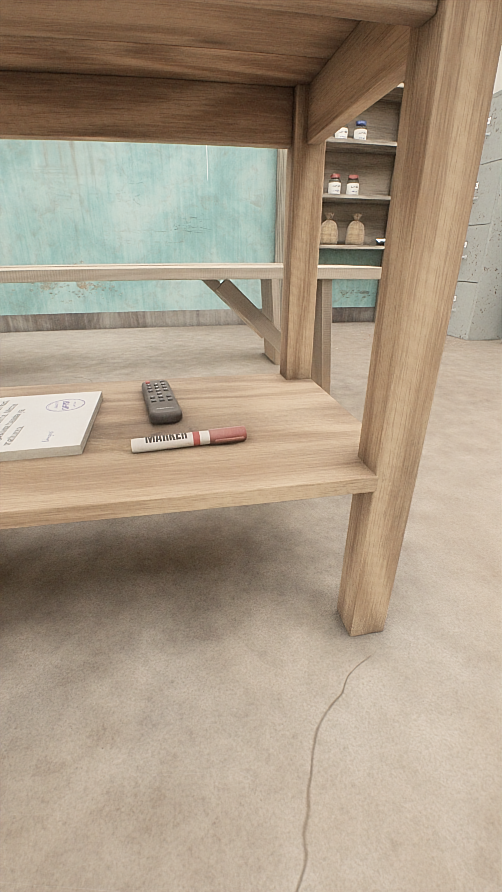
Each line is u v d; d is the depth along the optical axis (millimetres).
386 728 418
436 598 582
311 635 525
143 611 561
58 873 312
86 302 2732
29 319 2711
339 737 410
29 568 637
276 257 2773
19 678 467
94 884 307
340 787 369
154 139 563
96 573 628
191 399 639
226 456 455
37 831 337
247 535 717
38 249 2544
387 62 359
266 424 543
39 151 2327
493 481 890
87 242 2579
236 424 543
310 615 555
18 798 358
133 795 363
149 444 457
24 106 520
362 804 357
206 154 2489
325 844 331
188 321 2911
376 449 410
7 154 2304
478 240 2302
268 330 1261
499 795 360
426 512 781
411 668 481
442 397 1434
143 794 364
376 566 472
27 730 414
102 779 374
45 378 1656
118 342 2365
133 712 433
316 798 361
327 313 1160
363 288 3039
